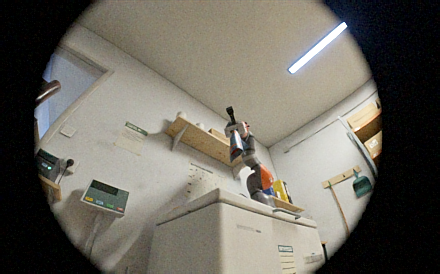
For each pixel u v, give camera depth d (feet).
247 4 4.891
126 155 3.749
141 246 2.822
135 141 4.139
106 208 2.446
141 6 4.920
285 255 2.104
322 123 7.942
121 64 5.501
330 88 7.054
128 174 3.519
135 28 5.451
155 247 2.577
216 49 6.050
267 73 6.705
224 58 6.300
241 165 6.031
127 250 2.619
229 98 7.660
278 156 9.356
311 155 7.688
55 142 2.774
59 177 2.519
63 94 8.161
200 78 6.943
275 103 7.815
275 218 2.574
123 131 4.060
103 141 3.541
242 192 5.912
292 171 8.158
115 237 2.624
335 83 6.843
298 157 8.250
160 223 2.906
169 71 6.722
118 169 3.425
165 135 4.992
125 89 4.955
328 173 6.596
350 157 6.080
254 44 5.866
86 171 2.937
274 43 5.796
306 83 6.953
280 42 5.753
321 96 7.406
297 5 4.753
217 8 5.020
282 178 8.447
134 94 5.105
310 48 5.819
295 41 5.680
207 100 7.761
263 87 7.199
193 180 4.690
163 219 2.845
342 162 6.287
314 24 5.147
